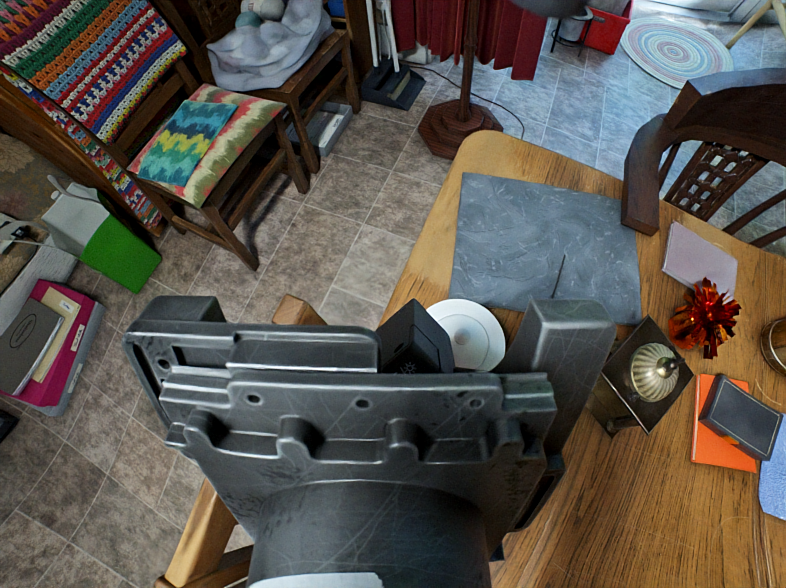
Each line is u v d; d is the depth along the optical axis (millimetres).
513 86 1686
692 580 388
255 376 69
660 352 362
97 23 775
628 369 384
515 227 569
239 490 80
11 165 1110
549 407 72
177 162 975
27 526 1085
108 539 1060
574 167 612
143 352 82
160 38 921
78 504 1102
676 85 1712
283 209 1484
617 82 1714
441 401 69
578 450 462
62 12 724
